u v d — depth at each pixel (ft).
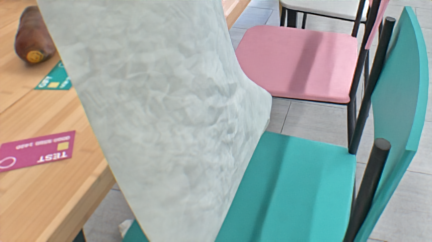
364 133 5.543
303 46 4.527
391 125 2.157
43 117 1.939
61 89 2.128
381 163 1.612
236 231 2.497
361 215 1.749
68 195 1.561
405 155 1.504
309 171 2.945
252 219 2.576
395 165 1.571
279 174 2.907
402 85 2.230
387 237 4.182
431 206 4.544
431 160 5.160
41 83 2.164
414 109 1.741
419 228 4.292
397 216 4.409
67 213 1.494
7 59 2.356
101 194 1.685
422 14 9.036
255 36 4.677
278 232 2.505
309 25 8.307
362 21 5.326
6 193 1.556
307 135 5.456
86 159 1.723
